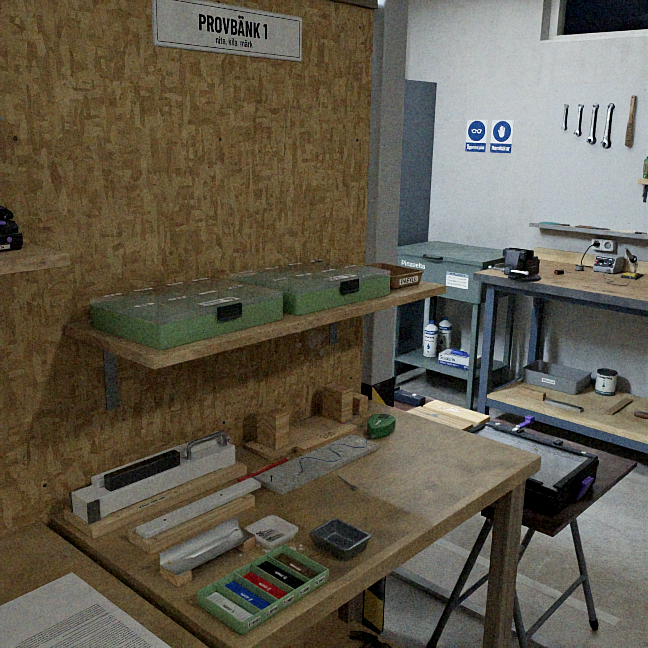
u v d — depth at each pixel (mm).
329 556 1366
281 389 1924
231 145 1650
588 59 4117
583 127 4172
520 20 4343
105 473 1489
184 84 1529
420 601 2661
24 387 1393
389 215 2075
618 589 2755
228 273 1714
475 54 4577
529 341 4579
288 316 1524
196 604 1221
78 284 1436
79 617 1182
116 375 1535
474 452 1820
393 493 1607
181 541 1405
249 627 1155
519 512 1847
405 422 1998
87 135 1392
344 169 1944
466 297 4299
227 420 1801
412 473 1702
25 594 1237
